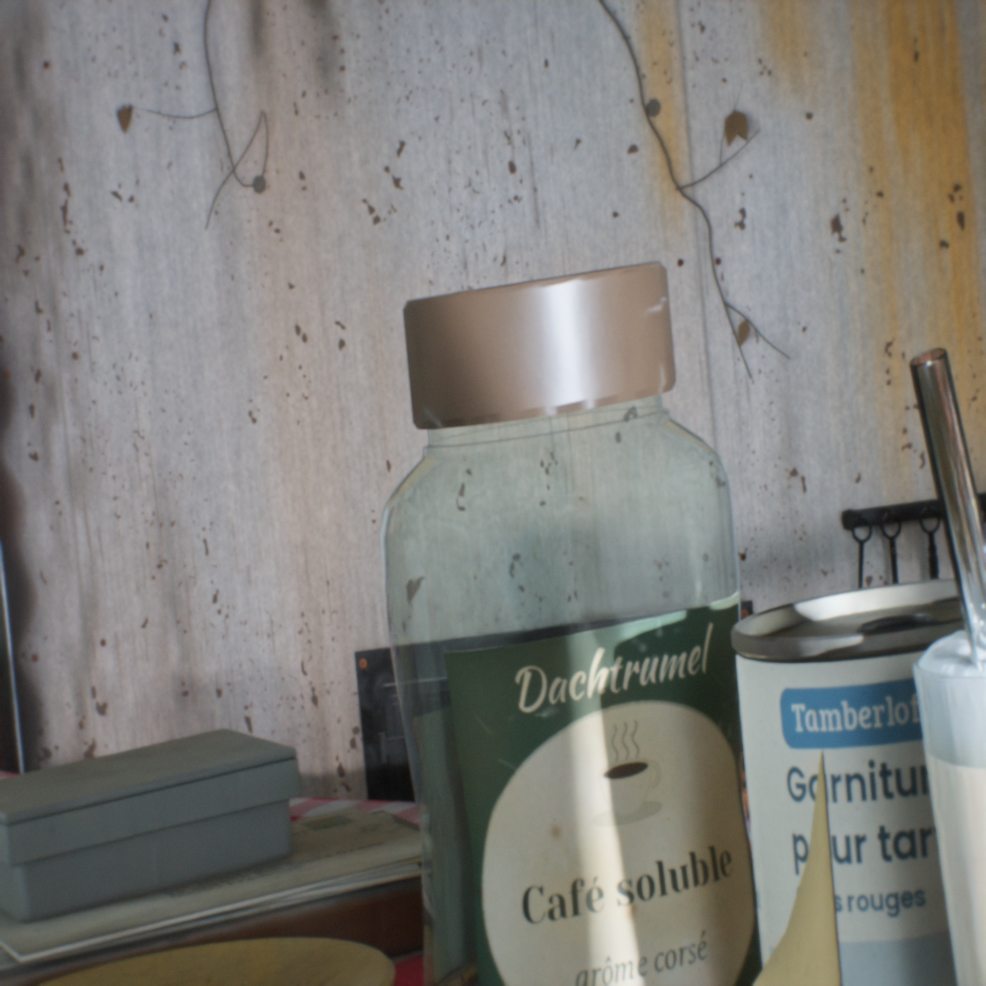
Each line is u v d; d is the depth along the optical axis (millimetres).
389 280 4194
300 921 912
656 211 4109
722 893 675
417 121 4168
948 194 4027
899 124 4033
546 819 659
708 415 4117
